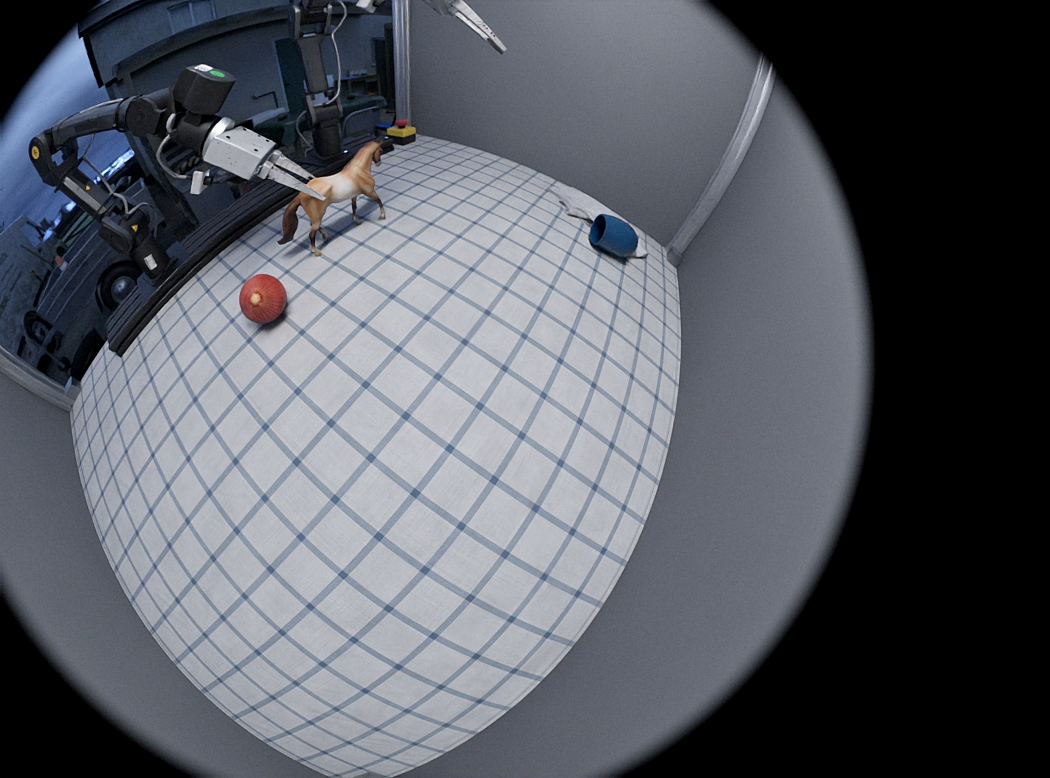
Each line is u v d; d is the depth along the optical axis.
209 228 0.446
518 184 0.560
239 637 0.162
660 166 0.342
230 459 0.274
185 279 0.415
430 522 0.247
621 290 0.394
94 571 0.117
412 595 0.208
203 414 0.300
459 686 0.142
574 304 0.374
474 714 0.111
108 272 1.212
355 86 3.602
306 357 0.337
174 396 0.311
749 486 0.084
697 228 0.346
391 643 0.178
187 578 0.191
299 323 0.363
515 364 0.328
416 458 0.279
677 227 0.414
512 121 0.532
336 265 0.414
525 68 0.368
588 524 0.230
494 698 0.125
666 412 0.284
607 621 0.145
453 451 0.281
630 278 0.411
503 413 0.299
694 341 0.295
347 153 0.562
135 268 1.435
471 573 0.218
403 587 0.213
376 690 0.141
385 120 3.489
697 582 0.080
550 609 0.185
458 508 0.253
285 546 0.230
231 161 0.221
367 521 0.248
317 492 0.261
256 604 0.191
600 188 0.521
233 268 0.429
